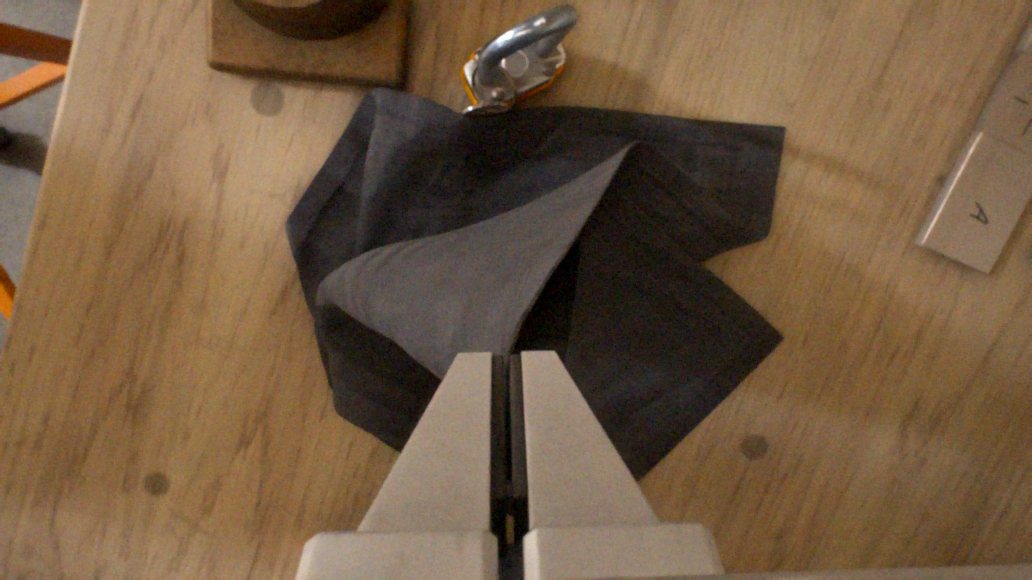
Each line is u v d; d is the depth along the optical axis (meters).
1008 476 0.352
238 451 0.322
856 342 0.330
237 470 0.324
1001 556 0.362
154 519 0.327
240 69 0.275
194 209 0.297
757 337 0.325
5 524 0.323
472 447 0.094
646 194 0.293
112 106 0.285
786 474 0.343
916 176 0.314
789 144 0.307
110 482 0.322
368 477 0.330
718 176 0.307
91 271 0.300
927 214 0.318
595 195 0.199
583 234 0.296
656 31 0.292
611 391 0.326
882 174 0.312
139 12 0.278
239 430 0.320
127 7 0.277
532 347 0.196
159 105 0.286
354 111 0.291
